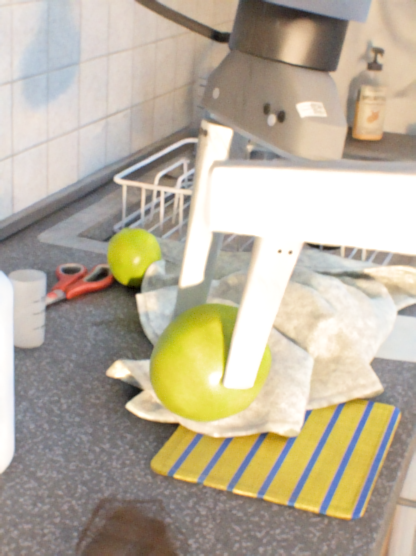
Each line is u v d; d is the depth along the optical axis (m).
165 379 0.559
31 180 1.454
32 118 1.426
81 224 1.450
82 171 1.607
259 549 0.755
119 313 1.160
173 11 0.579
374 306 1.107
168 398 0.563
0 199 1.381
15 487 0.814
